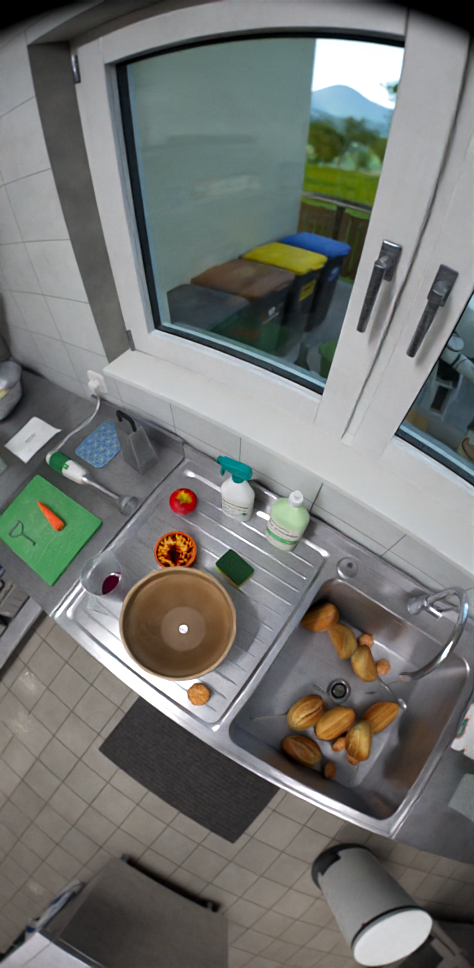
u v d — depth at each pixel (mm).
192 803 1384
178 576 844
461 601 618
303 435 799
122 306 795
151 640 835
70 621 881
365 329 452
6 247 614
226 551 974
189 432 1000
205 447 1020
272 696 1065
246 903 1123
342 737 968
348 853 1195
